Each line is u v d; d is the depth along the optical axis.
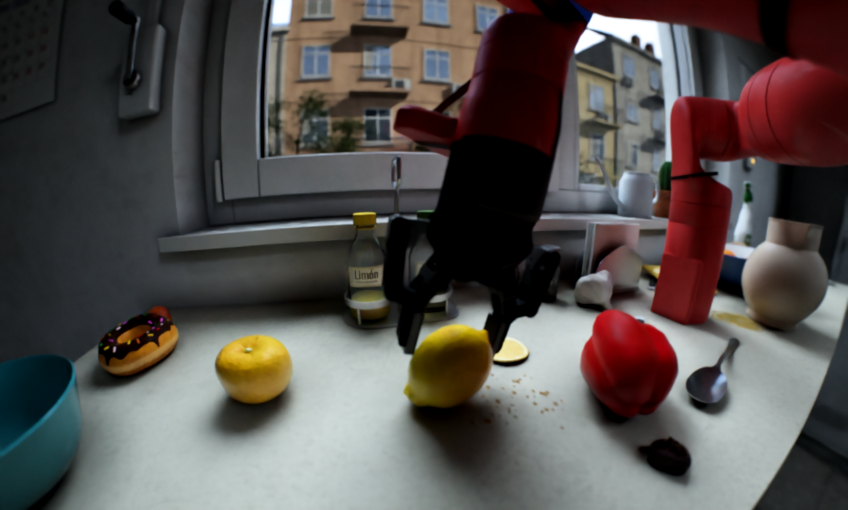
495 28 0.152
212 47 0.362
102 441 0.116
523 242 0.200
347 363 0.267
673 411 0.164
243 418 0.180
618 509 0.102
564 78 0.157
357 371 0.254
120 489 0.090
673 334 0.279
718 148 0.241
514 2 0.162
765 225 0.825
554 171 0.559
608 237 0.421
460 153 0.173
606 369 0.174
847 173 0.529
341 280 0.434
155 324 0.245
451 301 0.425
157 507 0.090
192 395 0.194
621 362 0.163
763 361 0.183
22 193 0.236
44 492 0.054
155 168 0.319
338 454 0.159
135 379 0.195
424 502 0.126
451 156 0.183
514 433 0.175
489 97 0.156
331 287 0.433
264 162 0.431
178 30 0.267
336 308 0.400
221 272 0.385
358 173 0.474
